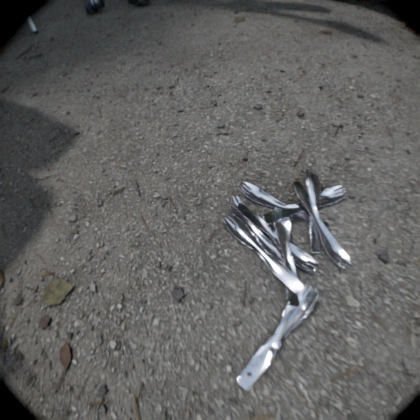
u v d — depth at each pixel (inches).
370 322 13.25
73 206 19.86
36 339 14.46
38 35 50.15
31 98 31.31
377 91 24.20
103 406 12.09
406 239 15.56
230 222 17.38
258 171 19.87
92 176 21.51
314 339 13.19
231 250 16.52
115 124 25.17
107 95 28.55
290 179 19.13
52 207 20.15
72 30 45.97
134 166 21.58
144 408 12.13
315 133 21.54
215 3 43.36
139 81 29.38
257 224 16.90
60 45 41.72
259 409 11.68
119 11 47.96
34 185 21.85
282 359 12.85
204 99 25.78
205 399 12.18
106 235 18.13
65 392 12.69
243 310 14.45
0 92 35.14
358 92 24.31
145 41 36.20
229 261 16.13
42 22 58.42
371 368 11.98
